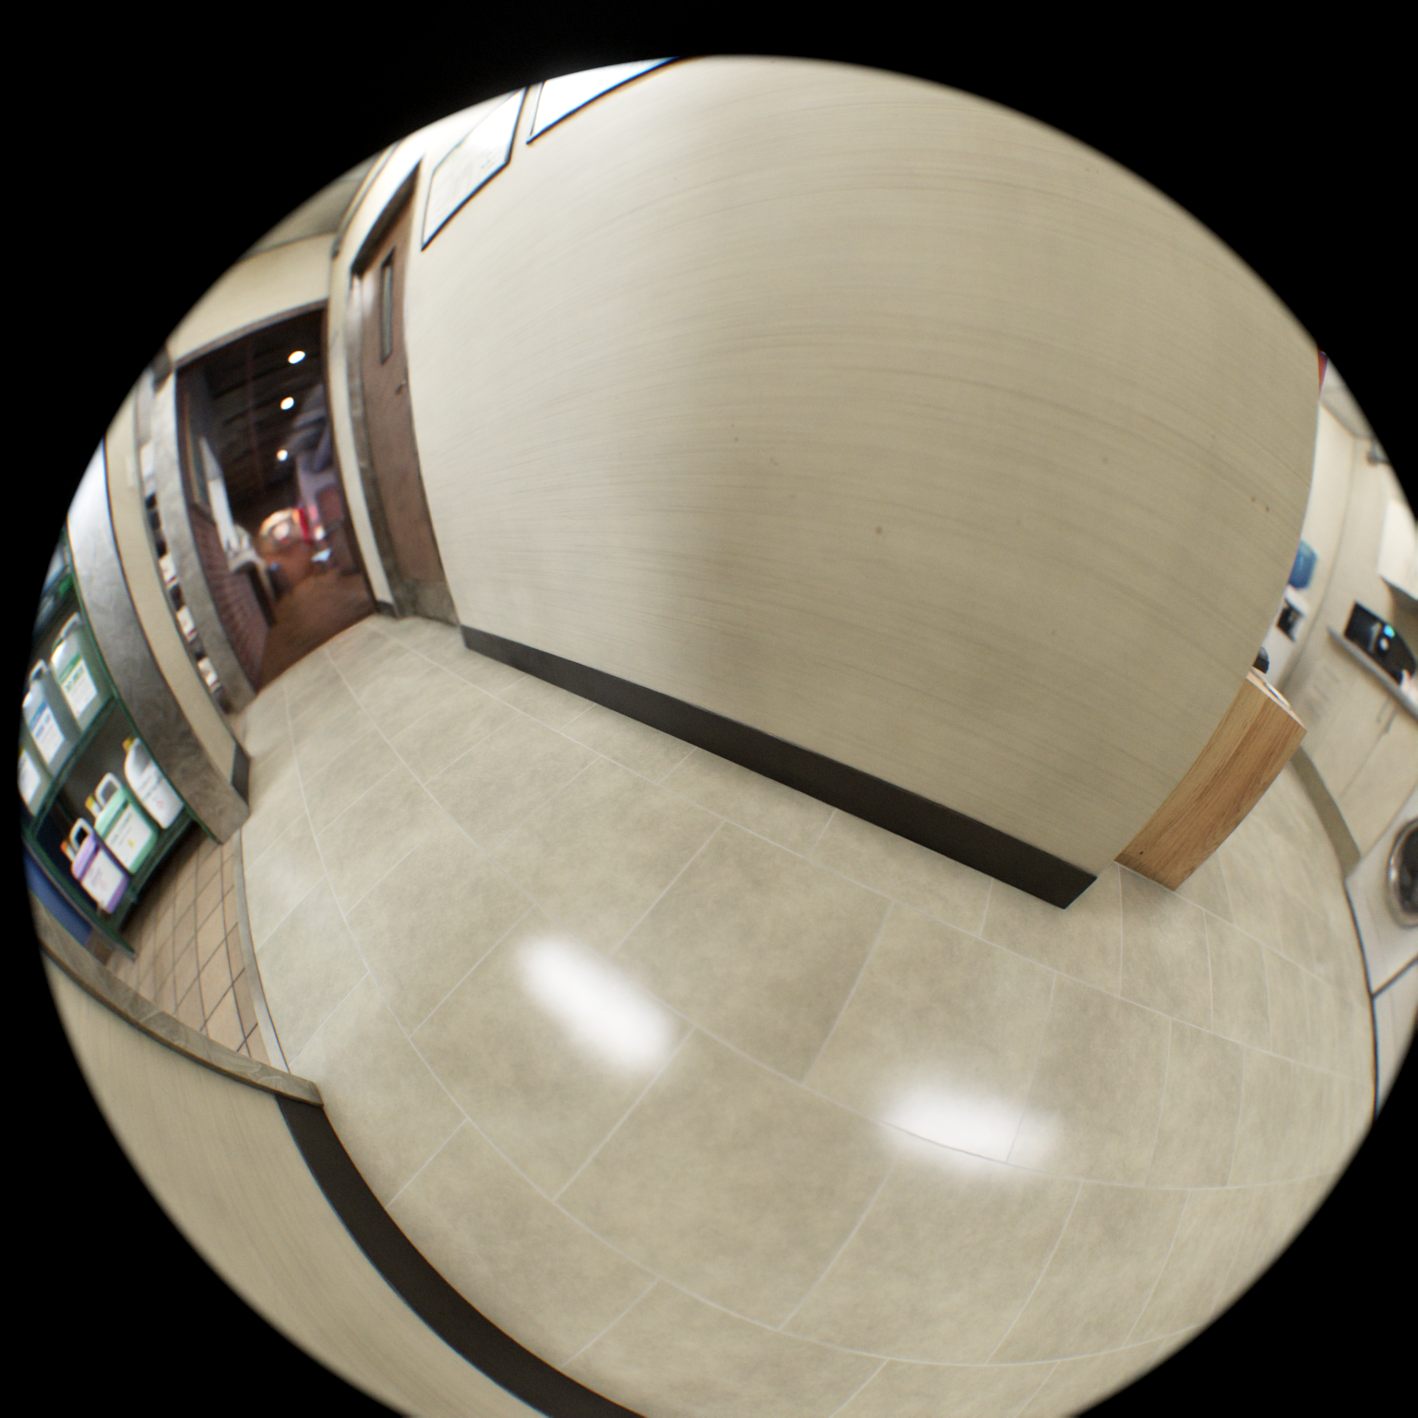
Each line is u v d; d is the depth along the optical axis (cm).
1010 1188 25.5
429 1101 32.3
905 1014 45.4
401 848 61.3
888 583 43.5
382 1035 36.9
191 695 43.3
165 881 36.5
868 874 61.4
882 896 58.5
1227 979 35.6
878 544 41.0
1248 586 16.0
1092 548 27.2
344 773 75.6
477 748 82.1
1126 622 28.9
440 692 100.6
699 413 39.6
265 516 410.5
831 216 13.5
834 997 47.7
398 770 76.6
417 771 76.5
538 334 36.7
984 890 58.3
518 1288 16.0
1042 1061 37.4
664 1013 46.0
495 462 61.1
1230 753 34.9
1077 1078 34.2
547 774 76.3
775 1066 41.4
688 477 47.0
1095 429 19.2
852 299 21.8
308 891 50.9
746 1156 33.3
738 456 41.8
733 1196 29.6
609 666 82.8
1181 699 28.2
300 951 41.9
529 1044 41.1
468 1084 35.5
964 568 37.2
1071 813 45.6
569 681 94.6
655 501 52.0
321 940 44.7
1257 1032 24.2
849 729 60.2
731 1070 41.0
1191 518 17.6
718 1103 38.0
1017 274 11.3
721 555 53.0
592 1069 39.9
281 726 93.8
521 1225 23.3
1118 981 43.2
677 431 42.7
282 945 41.4
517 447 56.0
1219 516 14.9
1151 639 27.8
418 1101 31.8
